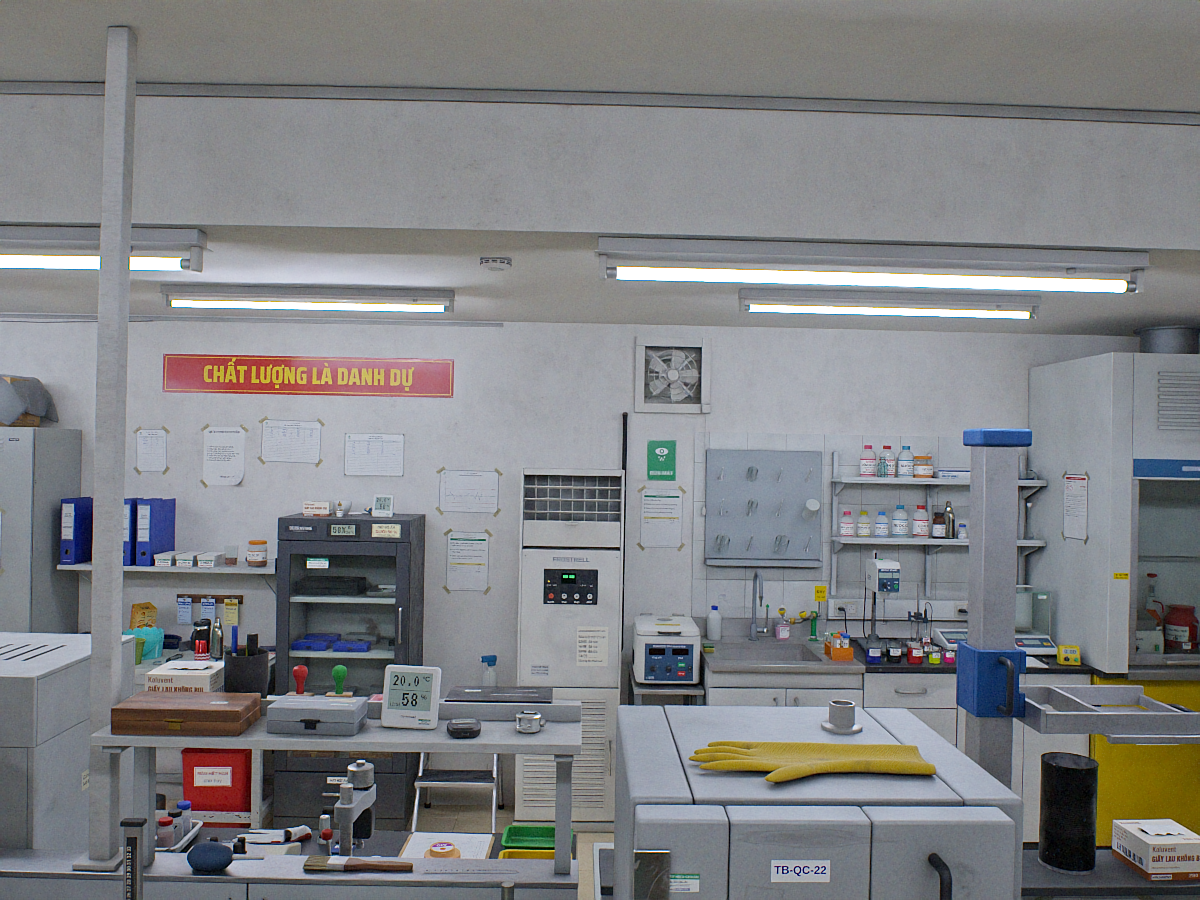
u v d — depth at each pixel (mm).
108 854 1720
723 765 1266
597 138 2039
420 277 3702
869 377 4945
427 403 4898
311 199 2025
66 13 1684
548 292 3996
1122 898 1734
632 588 4913
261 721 1708
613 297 4092
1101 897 1733
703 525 4912
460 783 4434
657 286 3804
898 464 4809
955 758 1348
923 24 1675
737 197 2044
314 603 4852
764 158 2045
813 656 4508
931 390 4951
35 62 1903
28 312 4854
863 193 2049
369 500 4889
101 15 1691
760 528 4906
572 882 1709
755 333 4935
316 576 4752
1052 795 1770
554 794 4545
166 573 4865
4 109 2013
